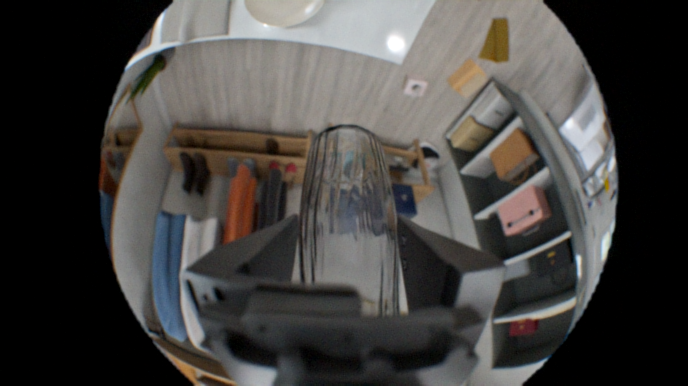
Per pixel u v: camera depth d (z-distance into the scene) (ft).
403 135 5.612
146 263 2.830
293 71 3.686
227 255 0.213
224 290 0.169
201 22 0.520
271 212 3.318
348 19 0.691
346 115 4.869
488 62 3.538
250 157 4.342
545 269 2.468
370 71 3.867
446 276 0.222
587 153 5.248
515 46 3.022
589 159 5.138
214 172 4.654
